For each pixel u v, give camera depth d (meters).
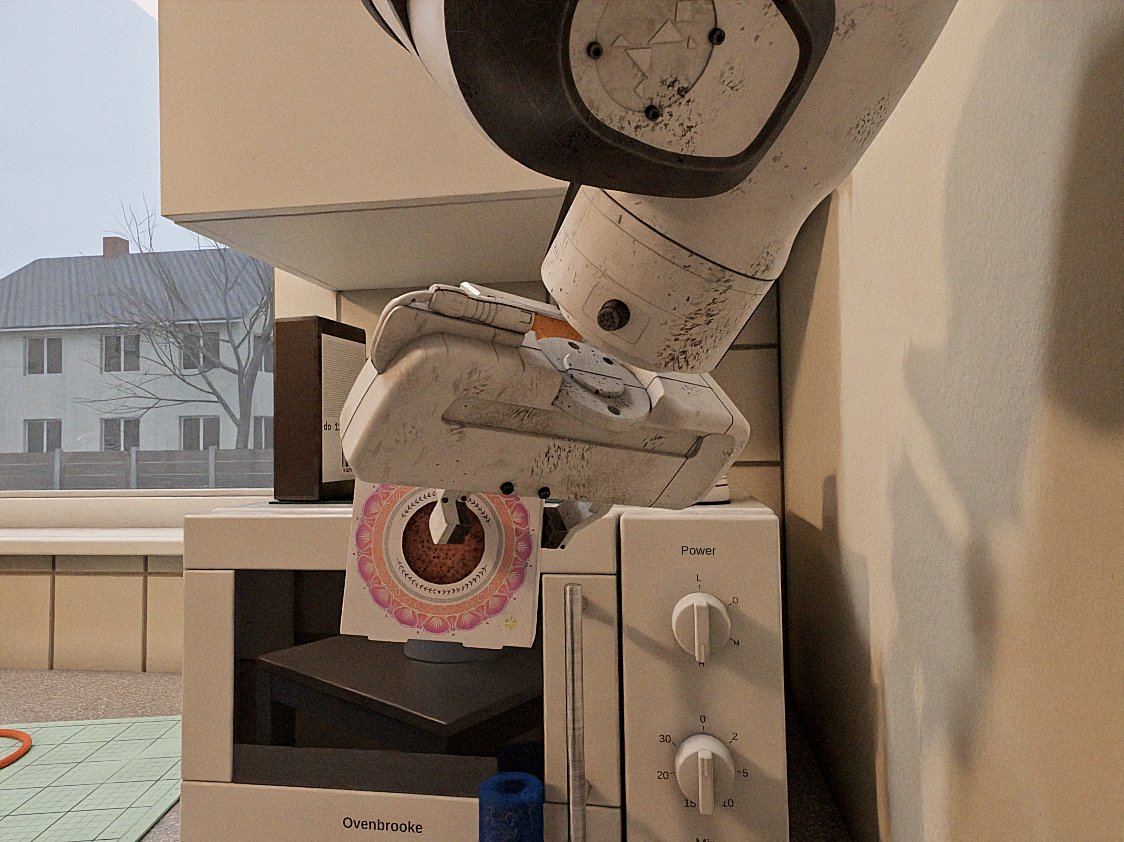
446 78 0.193
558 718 0.508
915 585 0.405
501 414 0.301
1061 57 0.247
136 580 1.033
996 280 0.297
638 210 0.250
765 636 0.486
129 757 0.737
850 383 0.543
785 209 0.250
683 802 0.492
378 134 0.636
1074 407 0.242
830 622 0.636
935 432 0.368
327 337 0.633
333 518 0.541
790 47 0.191
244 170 0.657
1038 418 0.265
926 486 0.383
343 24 0.645
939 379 0.361
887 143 0.442
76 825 0.609
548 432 0.319
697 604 0.463
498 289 0.956
